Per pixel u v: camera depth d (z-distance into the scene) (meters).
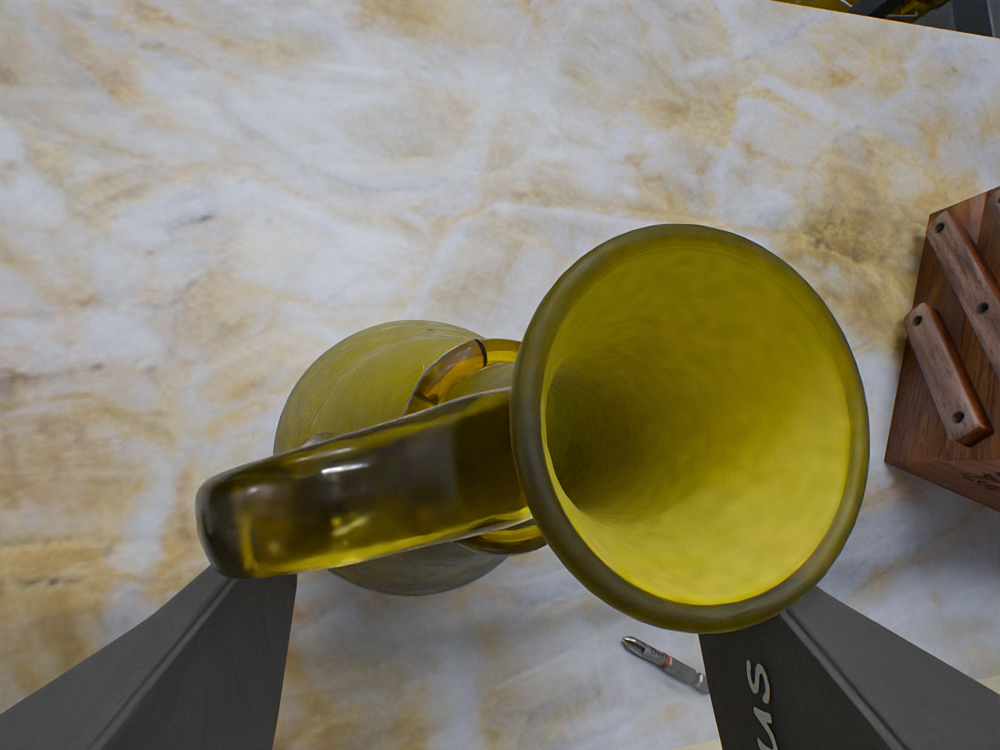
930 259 0.378
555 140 0.323
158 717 0.064
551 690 0.284
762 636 0.075
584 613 0.293
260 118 0.281
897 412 0.359
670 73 0.349
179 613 0.074
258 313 0.270
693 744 0.300
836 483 0.075
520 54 0.324
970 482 0.341
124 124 0.265
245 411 0.263
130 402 0.251
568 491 0.125
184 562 0.249
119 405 0.250
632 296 0.077
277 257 0.275
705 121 0.352
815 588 0.074
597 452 0.121
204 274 0.266
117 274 0.256
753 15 0.372
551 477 0.065
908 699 0.057
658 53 0.349
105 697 0.061
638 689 0.296
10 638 0.230
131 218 0.261
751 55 0.368
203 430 0.258
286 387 0.269
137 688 0.062
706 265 0.075
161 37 0.274
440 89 0.308
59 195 0.254
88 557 0.240
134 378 0.253
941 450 0.326
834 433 0.076
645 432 0.103
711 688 0.092
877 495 0.351
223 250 0.269
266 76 0.285
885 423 0.359
